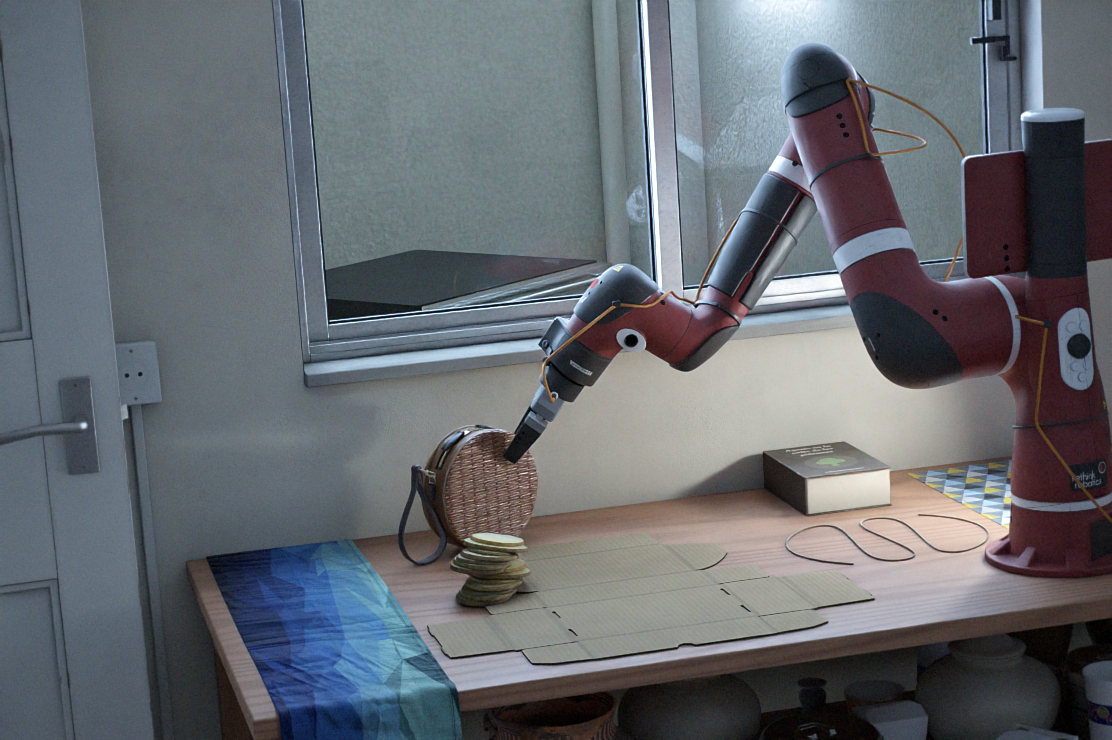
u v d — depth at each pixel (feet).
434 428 11.964
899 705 11.232
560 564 11.205
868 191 10.664
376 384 11.854
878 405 12.541
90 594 11.121
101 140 11.316
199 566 11.607
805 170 10.877
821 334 12.394
